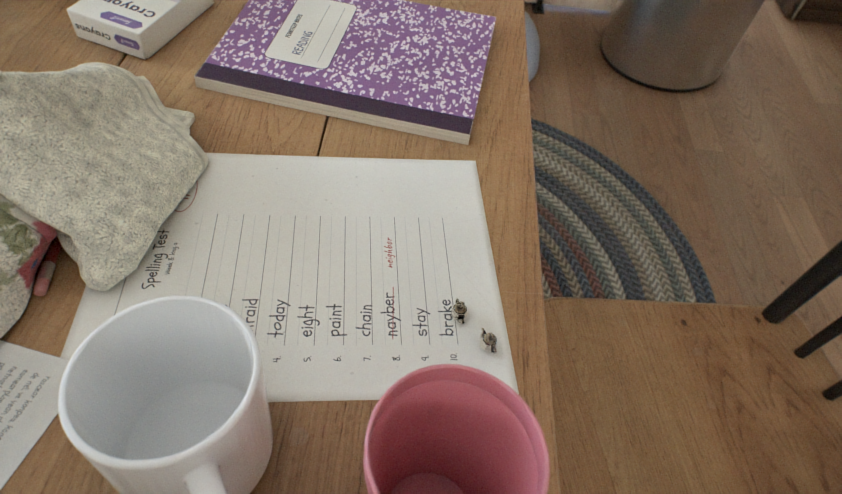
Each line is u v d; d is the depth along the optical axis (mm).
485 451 303
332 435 355
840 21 2210
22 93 380
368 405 368
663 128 1790
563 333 767
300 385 372
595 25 2118
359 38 595
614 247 1478
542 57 1975
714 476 671
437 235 458
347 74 557
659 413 710
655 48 1818
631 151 1715
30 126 377
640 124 1794
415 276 432
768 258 1501
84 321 389
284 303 409
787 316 796
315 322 401
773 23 2200
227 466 277
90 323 388
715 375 749
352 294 418
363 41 592
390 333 401
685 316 800
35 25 577
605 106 1836
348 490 337
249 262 428
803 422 721
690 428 703
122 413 318
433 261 442
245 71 547
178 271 418
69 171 383
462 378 278
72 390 267
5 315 374
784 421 719
